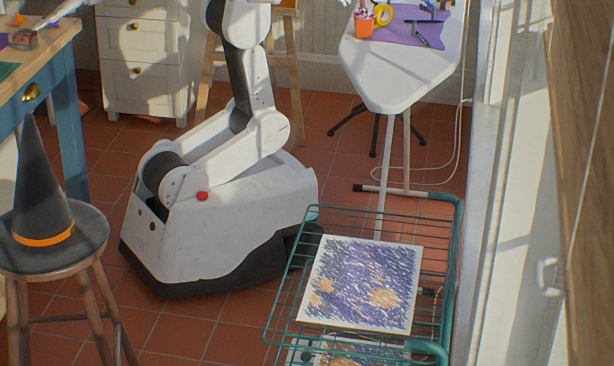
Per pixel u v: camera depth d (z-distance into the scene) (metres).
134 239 3.111
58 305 3.039
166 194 2.914
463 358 1.708
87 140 4.022
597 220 0.692
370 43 2.797
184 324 2.980
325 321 1.648
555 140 0.987
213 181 3.007
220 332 2.951
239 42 2.811
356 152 3.973
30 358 2.689
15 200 2.186
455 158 3.946
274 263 3.093
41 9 4.542
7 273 2.159
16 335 2.280
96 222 2.330
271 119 3.032
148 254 3.034
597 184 0.689
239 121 3.076
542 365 1.592
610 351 0.564
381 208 3.162
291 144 4.024
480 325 1.602
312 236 3.183
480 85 2.736
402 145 4.035
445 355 1.522
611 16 0.711
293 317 3.025
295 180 3.050
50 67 2.790
